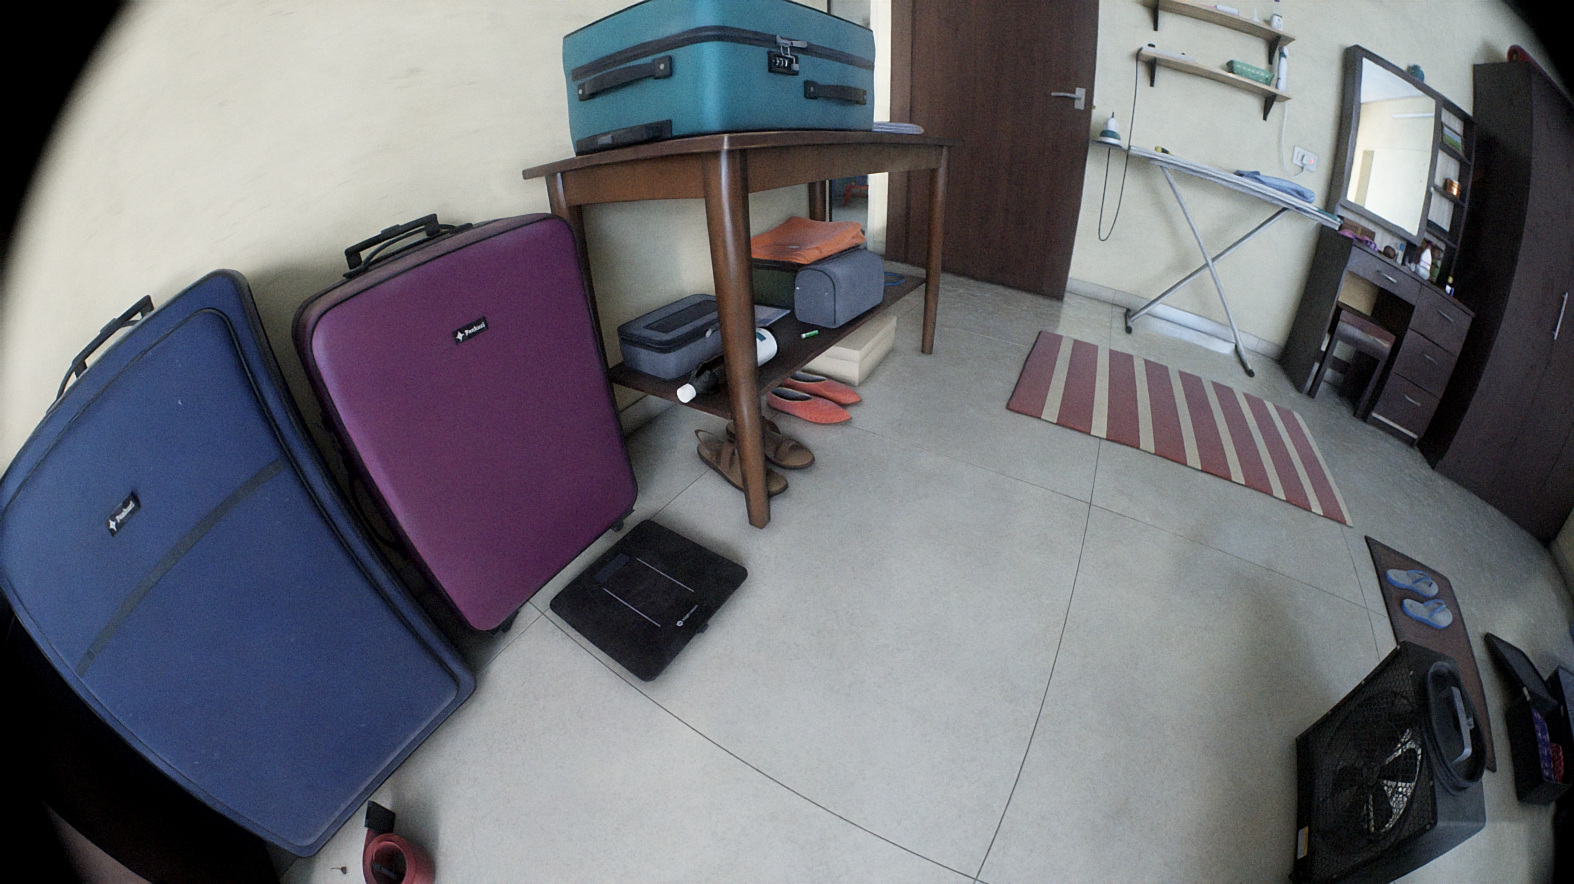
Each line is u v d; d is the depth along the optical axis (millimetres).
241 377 272
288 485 349
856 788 605
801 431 1289
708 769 625
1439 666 286
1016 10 1493
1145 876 450
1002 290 2296
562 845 513
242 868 238
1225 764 550
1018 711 683
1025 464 1170
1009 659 757
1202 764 561
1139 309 1987
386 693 505
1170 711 644
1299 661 661
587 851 513
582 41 540
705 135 573
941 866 511
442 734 615
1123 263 2117
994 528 999
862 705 707
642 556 916
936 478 1131
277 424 328
